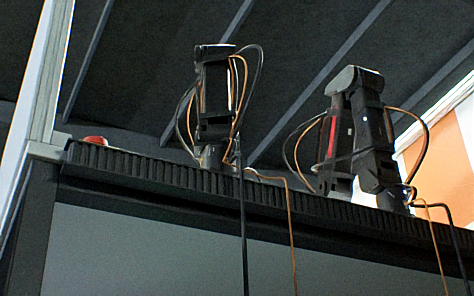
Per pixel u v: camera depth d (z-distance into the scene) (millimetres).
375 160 1237
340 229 1042
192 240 1109
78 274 1211
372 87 1362
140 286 1268
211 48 1296
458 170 1686
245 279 845
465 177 1656
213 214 969
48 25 1016
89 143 890
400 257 1100
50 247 1113
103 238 1092
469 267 1157
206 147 1062
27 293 779
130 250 1134
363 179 1241
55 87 955
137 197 925
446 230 1123
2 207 1065
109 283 1251
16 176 964
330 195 1374
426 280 1291
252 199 970
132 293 1297
